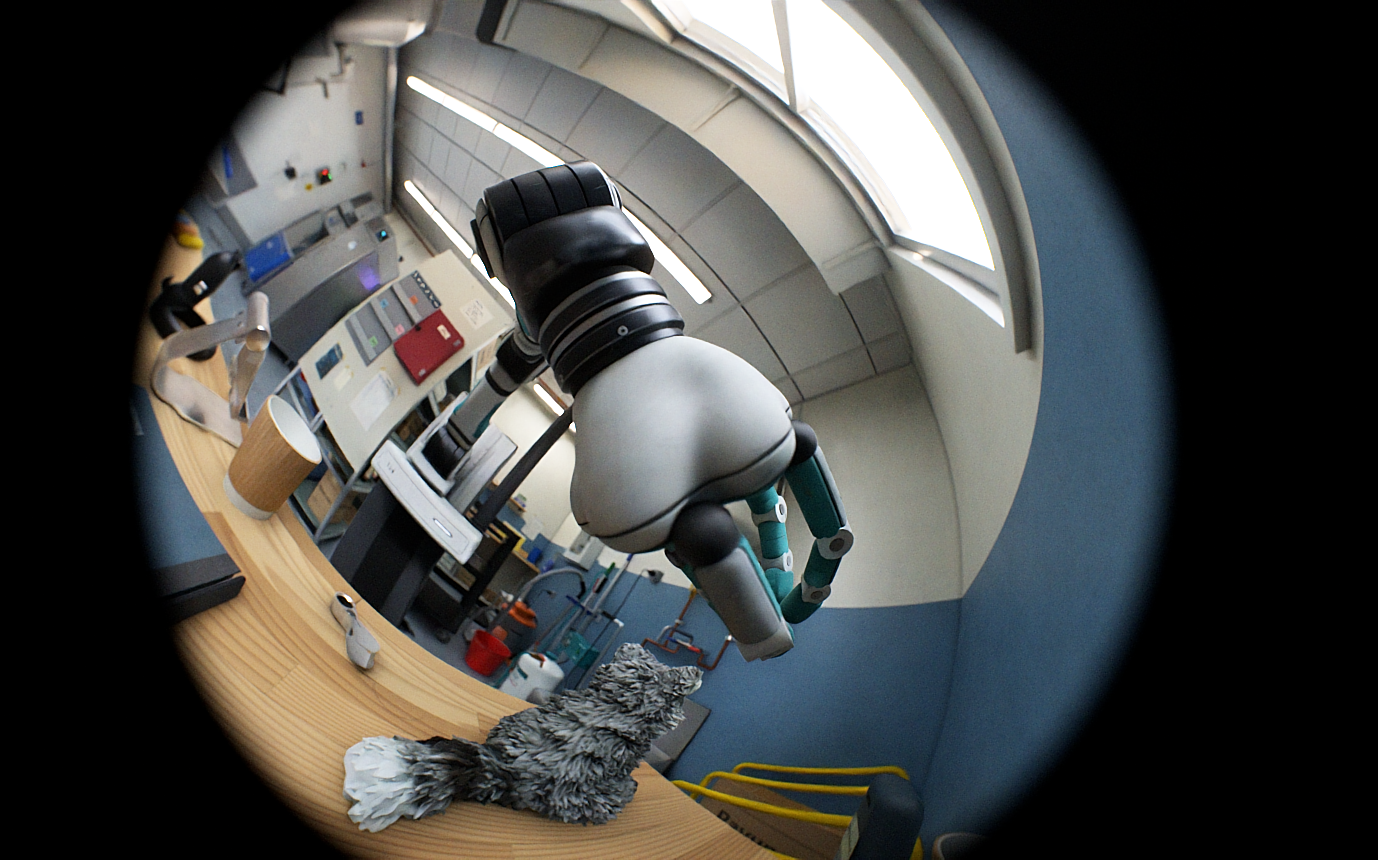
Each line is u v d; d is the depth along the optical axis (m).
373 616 0.133
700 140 0.561
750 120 0.417
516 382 0.482
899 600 0.502
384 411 0.886
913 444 0.852
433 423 0.625
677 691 0.175
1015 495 0.119
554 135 0.940
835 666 0.498
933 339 0.470
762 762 0.317
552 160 1.074
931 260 0.279
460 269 1.255
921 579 0.480
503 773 0.050
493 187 0.070
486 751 0.062
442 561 2.151
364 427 0.789
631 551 0.076
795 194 0.596
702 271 1.494
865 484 0.973
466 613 1.138
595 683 0.190
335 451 0.681
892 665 0.346
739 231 1.190
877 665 0.387
